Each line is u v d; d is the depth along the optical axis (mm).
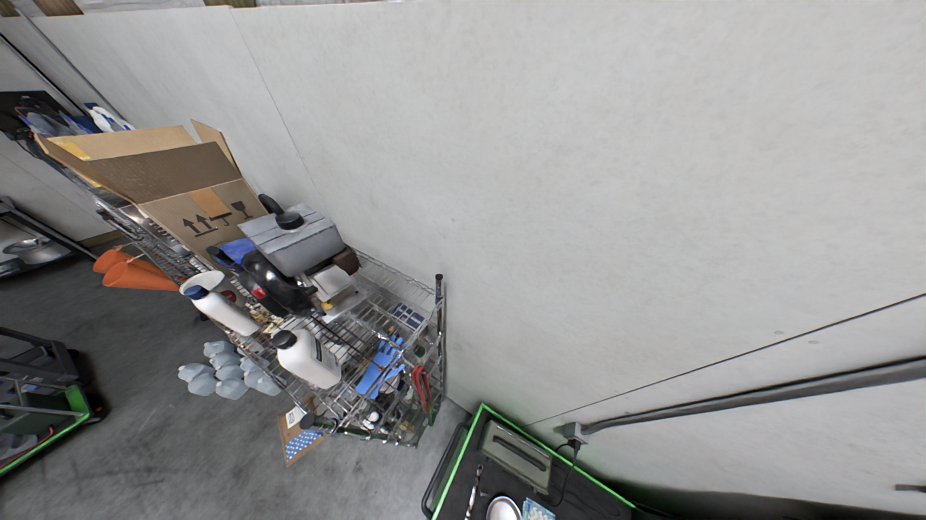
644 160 259
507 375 911
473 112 323
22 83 2395
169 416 1797
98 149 518
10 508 1406
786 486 480
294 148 645
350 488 1555
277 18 394
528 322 591
